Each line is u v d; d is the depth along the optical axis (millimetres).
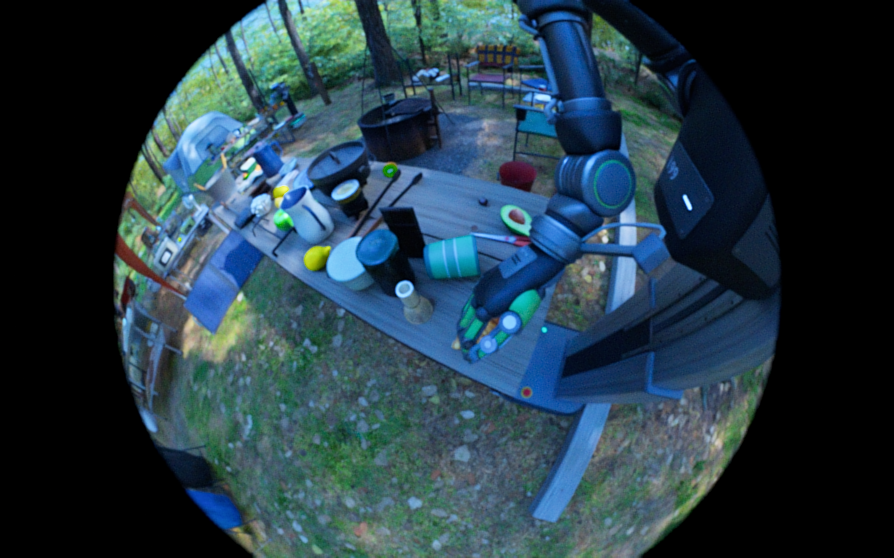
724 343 150
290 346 1314
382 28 2917
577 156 172
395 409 1077
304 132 3457
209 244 2206
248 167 1067
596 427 823
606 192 157
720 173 74
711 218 95
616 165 146
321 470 918
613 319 545
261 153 838
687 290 258
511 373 401
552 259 201
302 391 1161
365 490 862
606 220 1488
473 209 612
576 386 641
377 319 489
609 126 131
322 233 613
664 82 120
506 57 2258
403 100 2159
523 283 207
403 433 1012
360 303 514
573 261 202
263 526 632
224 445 953
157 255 1011
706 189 94
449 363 426
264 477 865
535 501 739
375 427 1036
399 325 477
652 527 409
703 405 730
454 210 619
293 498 811
